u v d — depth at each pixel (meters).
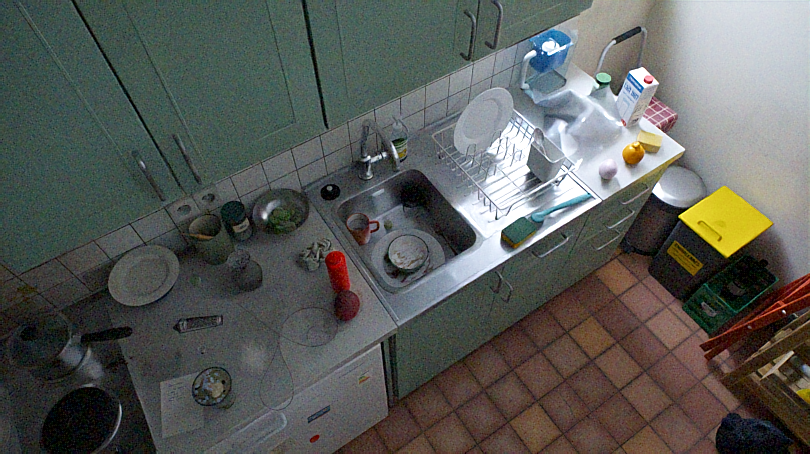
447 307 1.669
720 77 2.113
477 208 1.716
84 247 1.430
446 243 1.837
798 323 2.247
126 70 0.813
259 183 1.635
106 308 1.534
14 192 0.852
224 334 1.482
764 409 2.199
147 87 0.852
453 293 1.547
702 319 2.392
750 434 1.955
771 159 2.090
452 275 1.579
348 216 1.809
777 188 2.125
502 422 2.193
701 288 2.290
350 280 1.570
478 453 2.127
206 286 1.570
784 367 2.176
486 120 1.769
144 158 0.945
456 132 1.698
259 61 0.935
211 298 1.547
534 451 2.127
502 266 1.621
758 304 2.456
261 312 1.518
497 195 1.744
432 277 1.576
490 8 1.173
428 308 1.520
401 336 1.621
